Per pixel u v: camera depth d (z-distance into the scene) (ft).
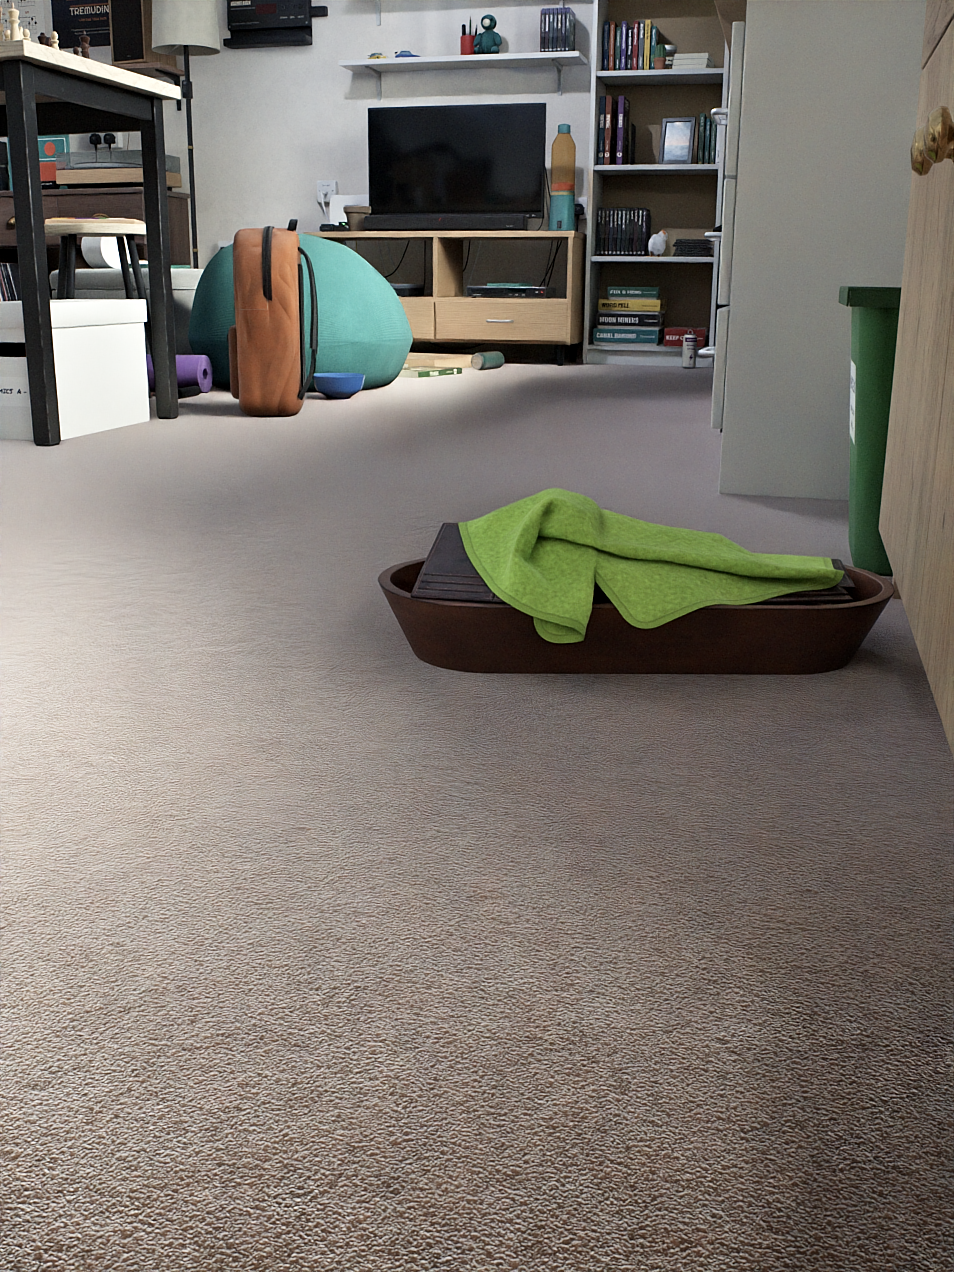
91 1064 1.671
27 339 7.647
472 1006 1.822
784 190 5.788
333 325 11.255
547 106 16.086
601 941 2.006
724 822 2.451
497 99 16.222
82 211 16.673
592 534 3.356
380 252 16.896
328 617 3.907
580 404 10.718
